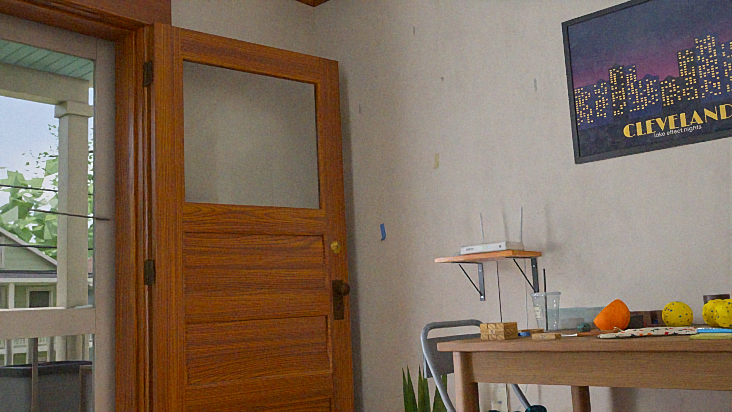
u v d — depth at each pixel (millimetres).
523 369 1867
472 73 3007
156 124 2785
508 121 2875
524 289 2773
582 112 2652
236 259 2931
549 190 2734
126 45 2969
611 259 2555
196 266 2819
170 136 2814
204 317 2793
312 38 3645
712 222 2342
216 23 3192
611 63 2592
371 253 3302
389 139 3281
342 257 3245
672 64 2448
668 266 2423
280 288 3039
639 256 2490
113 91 3017
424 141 3148
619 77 2568
